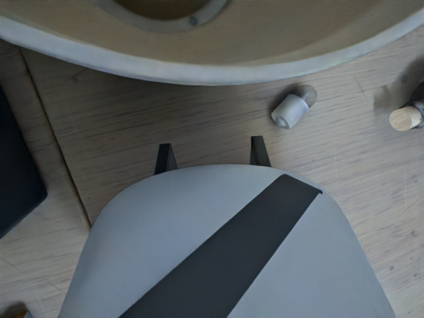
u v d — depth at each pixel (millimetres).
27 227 134
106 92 131
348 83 168
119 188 143
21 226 133
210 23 121
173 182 57
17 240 134
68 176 135
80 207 140
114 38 97
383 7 56
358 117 176
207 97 145
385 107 180
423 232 218
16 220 100
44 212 135
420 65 181
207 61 91
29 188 116
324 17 79
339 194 185
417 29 174
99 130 134
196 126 147
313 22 82
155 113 140
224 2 134
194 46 108
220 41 108
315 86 162
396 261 216
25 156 120
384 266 214
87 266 51
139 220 51
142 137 140
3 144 106
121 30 106
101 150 136
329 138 173
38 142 127
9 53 117
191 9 127
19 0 71
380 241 206
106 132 135
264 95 154
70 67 125
